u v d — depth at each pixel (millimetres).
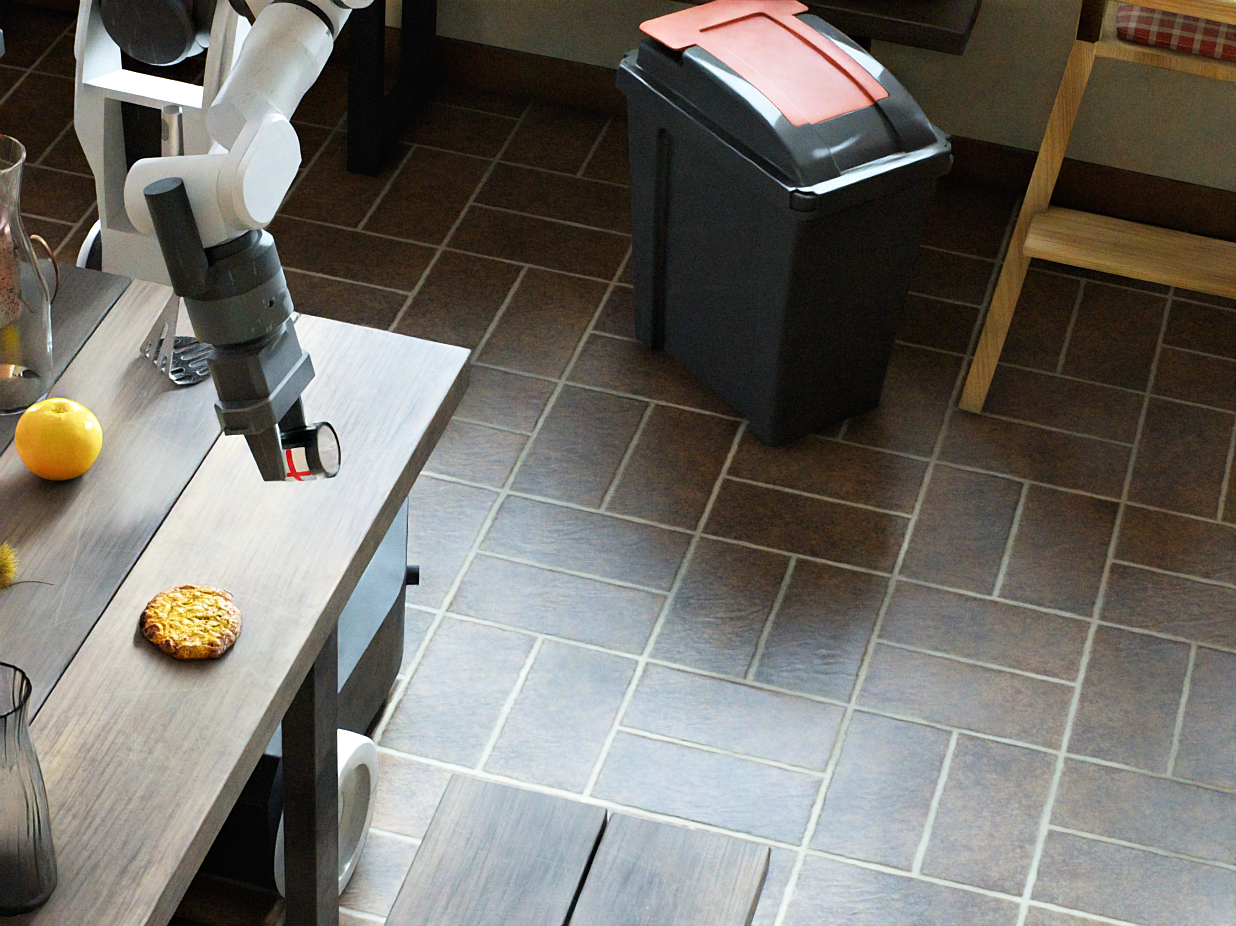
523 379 4176
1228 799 3573
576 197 4567
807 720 3643
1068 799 3557
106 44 3045
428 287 4344
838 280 3936
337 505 2697
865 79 3916
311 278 4344
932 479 4051
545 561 3857
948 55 4559
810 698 3676
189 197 2447
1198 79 4466
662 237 4136
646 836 2823
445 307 4306
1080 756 3620
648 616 3782
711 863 2800
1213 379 4287
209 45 2960
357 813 3375
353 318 4269
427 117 4731
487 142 4681
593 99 4764
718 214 3996
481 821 2824
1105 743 3642
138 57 2994
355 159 4566
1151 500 4045
